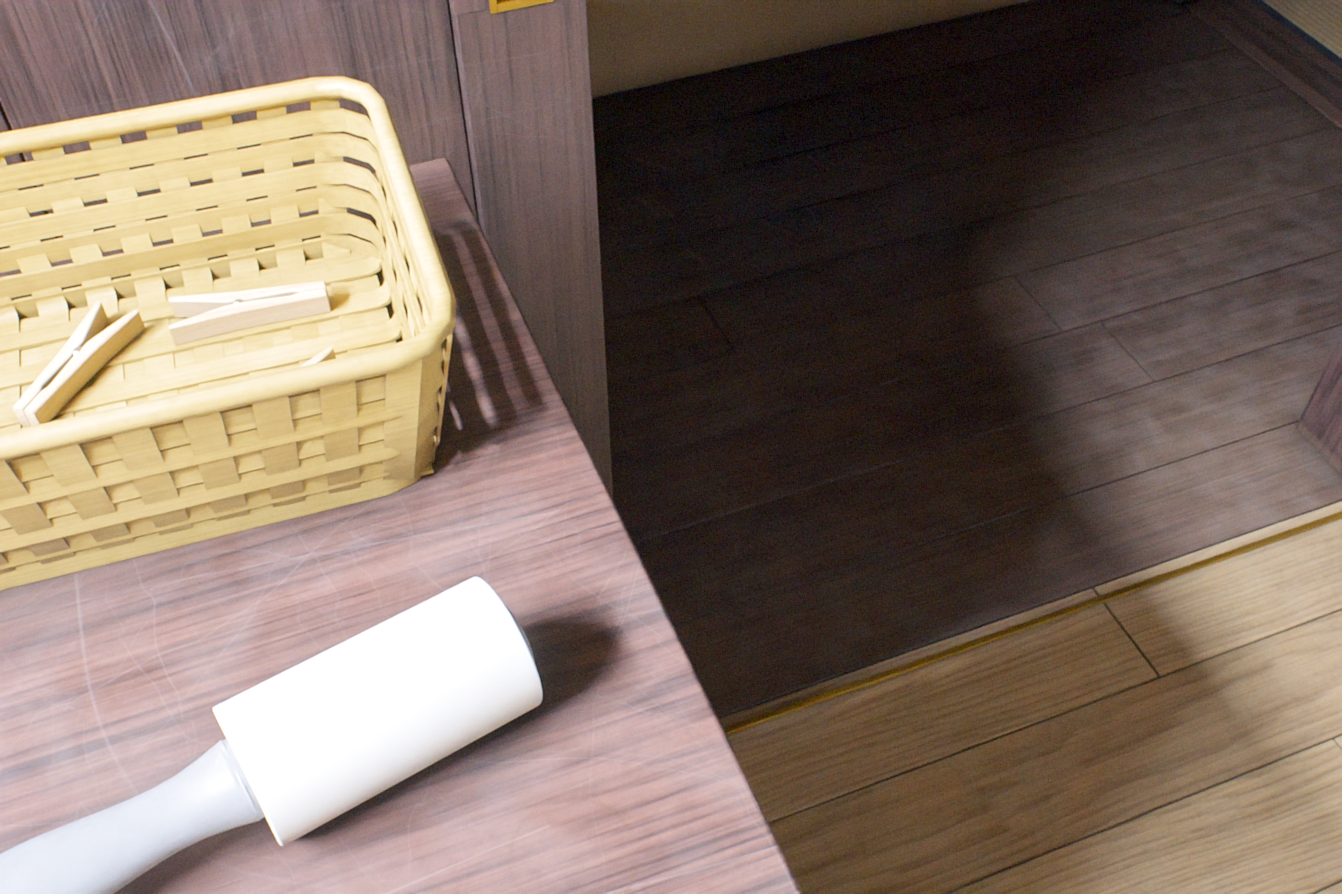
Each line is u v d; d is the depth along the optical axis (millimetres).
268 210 647
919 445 1715
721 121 2205
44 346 624
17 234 615
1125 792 1386
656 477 1681
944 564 1586
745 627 1527
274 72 715
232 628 521
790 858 1339
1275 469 1684
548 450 583
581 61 769
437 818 466
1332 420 1661
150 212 629
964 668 1488
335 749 435
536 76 765
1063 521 1629
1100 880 1321
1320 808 1372
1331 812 1369
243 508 542
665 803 470
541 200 828
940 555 1595
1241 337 1848
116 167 612
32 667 509
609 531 552
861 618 1534
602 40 2183
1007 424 1739
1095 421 1742
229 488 528
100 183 613
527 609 526
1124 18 2417
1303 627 1523
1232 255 1967
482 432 590
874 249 1981
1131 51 2342
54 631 520
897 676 1482
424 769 479
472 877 452
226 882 451
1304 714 1447
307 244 663
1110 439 1720
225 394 480
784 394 1779
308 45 712
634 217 2035
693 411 1758
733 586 1566
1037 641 1512
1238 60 2321
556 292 885
